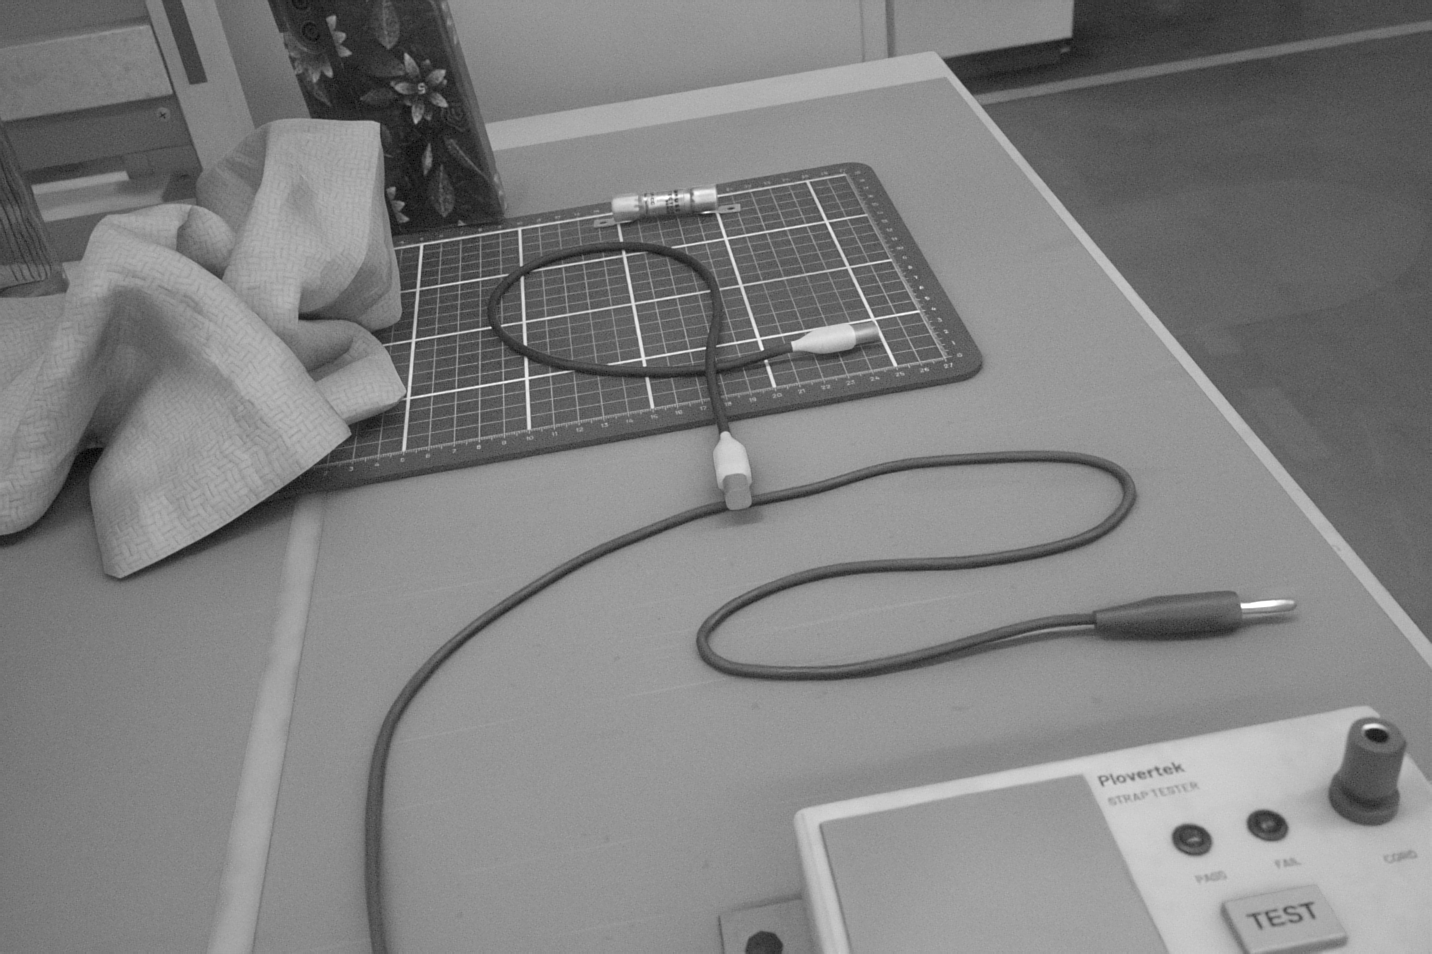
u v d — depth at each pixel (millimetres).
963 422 530
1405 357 1917
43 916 386
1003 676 419
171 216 549
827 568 463
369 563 500
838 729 408
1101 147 2587
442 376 597
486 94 930
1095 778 342
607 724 421
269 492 518
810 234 669
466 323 634
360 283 591
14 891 394
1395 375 1885
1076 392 538
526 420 561
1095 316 583
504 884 377
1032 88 2857
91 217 795
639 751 410
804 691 423
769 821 384
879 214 678
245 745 432
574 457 541
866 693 419
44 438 523
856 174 719
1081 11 3200
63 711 454
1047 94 2824
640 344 601
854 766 396
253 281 551
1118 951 301
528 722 425
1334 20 2973
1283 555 449
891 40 2864
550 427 554
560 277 662
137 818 412
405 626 469
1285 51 2860
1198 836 322
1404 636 414
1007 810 335
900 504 493
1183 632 425
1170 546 458
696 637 448
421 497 530
